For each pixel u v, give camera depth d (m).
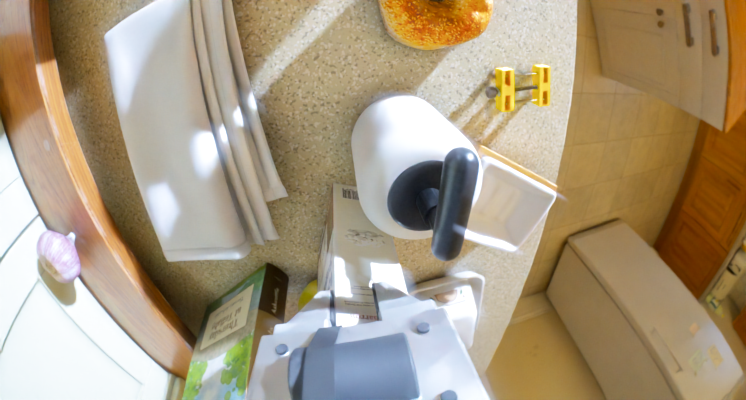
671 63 0.711
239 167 0.232
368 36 0.233
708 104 0.586
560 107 0.285
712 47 0.446
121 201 0.275
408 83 0.257
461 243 0.146
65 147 0.170
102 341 0.238
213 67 0.199
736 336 0.844
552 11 0.231
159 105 0.195
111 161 0.249
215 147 0.213
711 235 1.338
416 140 0.172
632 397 0.911
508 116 0.284
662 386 0.720
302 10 0.215
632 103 1.310
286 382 0.097
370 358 0.092
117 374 0.244
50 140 0.156
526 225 0.304
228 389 0.210
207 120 0.204
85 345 0.209
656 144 1.495
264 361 0.109
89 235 0.208
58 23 0.159
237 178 0.231
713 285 1.257
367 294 0.182
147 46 0.179
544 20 0.236
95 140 0.234
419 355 0.105
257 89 0.243
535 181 0.284
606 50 1.086
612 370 1.148
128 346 0.285
